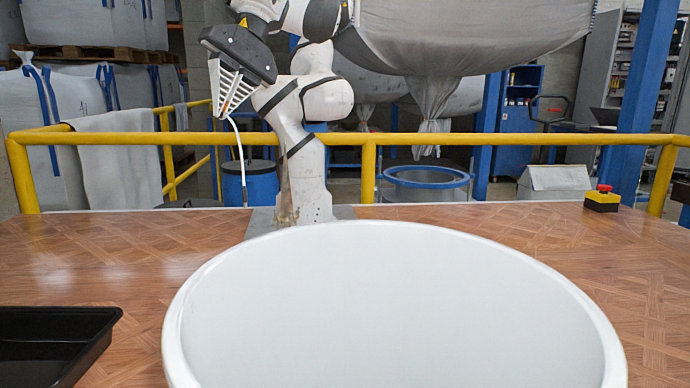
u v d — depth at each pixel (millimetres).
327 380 416
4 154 1188
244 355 335
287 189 595
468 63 1717
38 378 505
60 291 715
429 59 1689
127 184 1870
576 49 5303
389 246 394
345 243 393
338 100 909
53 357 544
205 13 3500
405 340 408
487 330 349
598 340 221
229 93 628
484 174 2845
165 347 202
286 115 929
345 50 1978
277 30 664
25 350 557
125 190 1831
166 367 190
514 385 320
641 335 613
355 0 1444
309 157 955
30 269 796
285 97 913
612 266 847
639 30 1455
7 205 1198
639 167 1543
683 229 1075
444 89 1925
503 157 5099
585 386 224
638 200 3792
